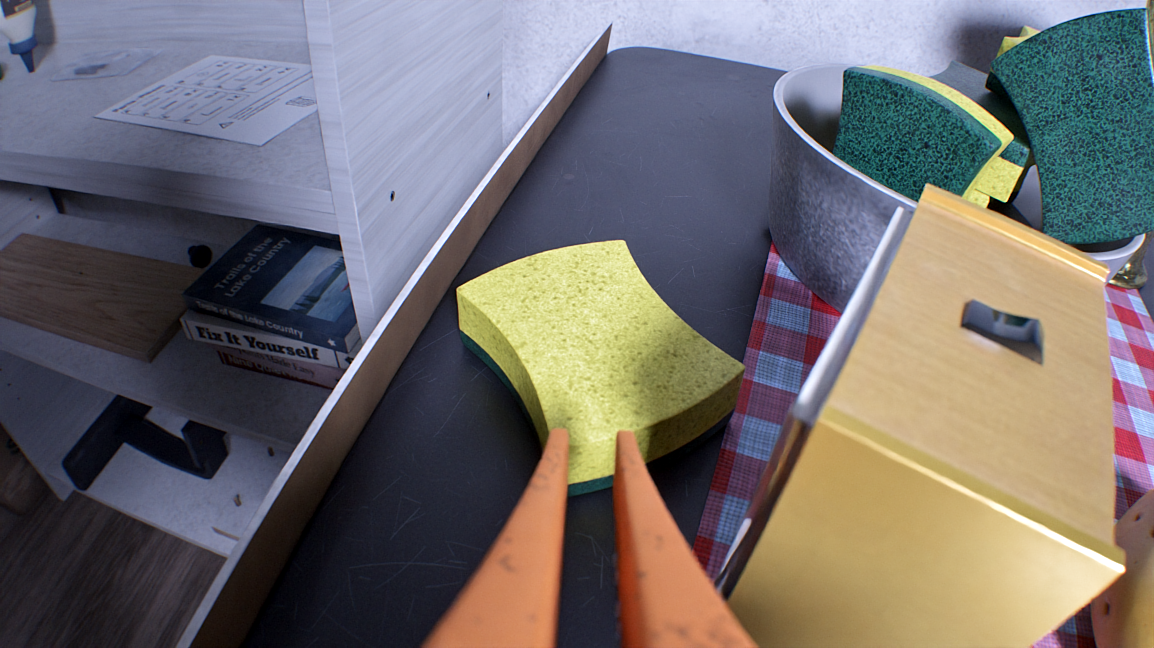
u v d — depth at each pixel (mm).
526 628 65
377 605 167
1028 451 89
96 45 604
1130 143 202
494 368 233
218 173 382
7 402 787
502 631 64
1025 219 297
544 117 365
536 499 98
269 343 571
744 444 219
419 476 201
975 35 493
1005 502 78
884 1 497
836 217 250
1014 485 84
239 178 378
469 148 536
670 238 312
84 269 708
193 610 833
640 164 368
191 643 128
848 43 529
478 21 487
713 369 207
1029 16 468
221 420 579
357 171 362
